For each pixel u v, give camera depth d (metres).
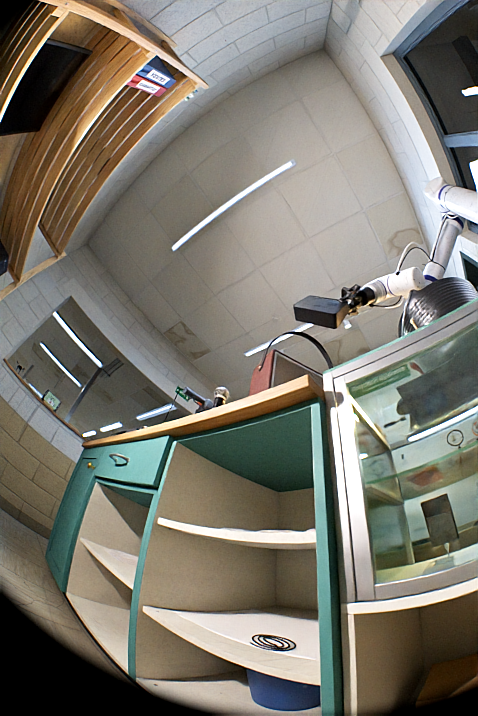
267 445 0.527
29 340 3.106
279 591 0.411
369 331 2.919
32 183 0.468
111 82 0.352
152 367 2.520
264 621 0.216
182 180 1.923
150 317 2.767
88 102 0.367
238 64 1.065
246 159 1.868
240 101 1.557
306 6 0.619
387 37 0.638
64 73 0.202
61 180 0.788
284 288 2.587
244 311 2.736
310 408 0.436
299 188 2.034
